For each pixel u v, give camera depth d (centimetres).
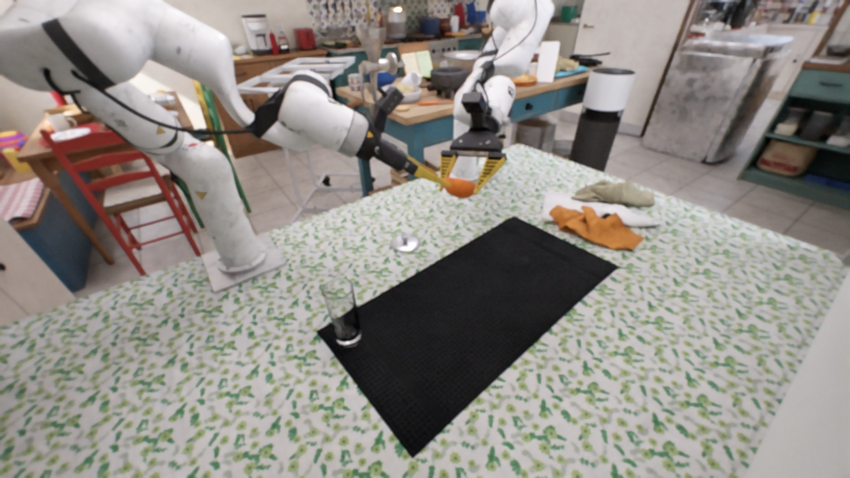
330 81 382.9
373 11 400.0
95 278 207.9
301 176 317.4
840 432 33.7
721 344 66.9
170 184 210.7
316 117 53.1
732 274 82.9
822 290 77.8
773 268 84.2
